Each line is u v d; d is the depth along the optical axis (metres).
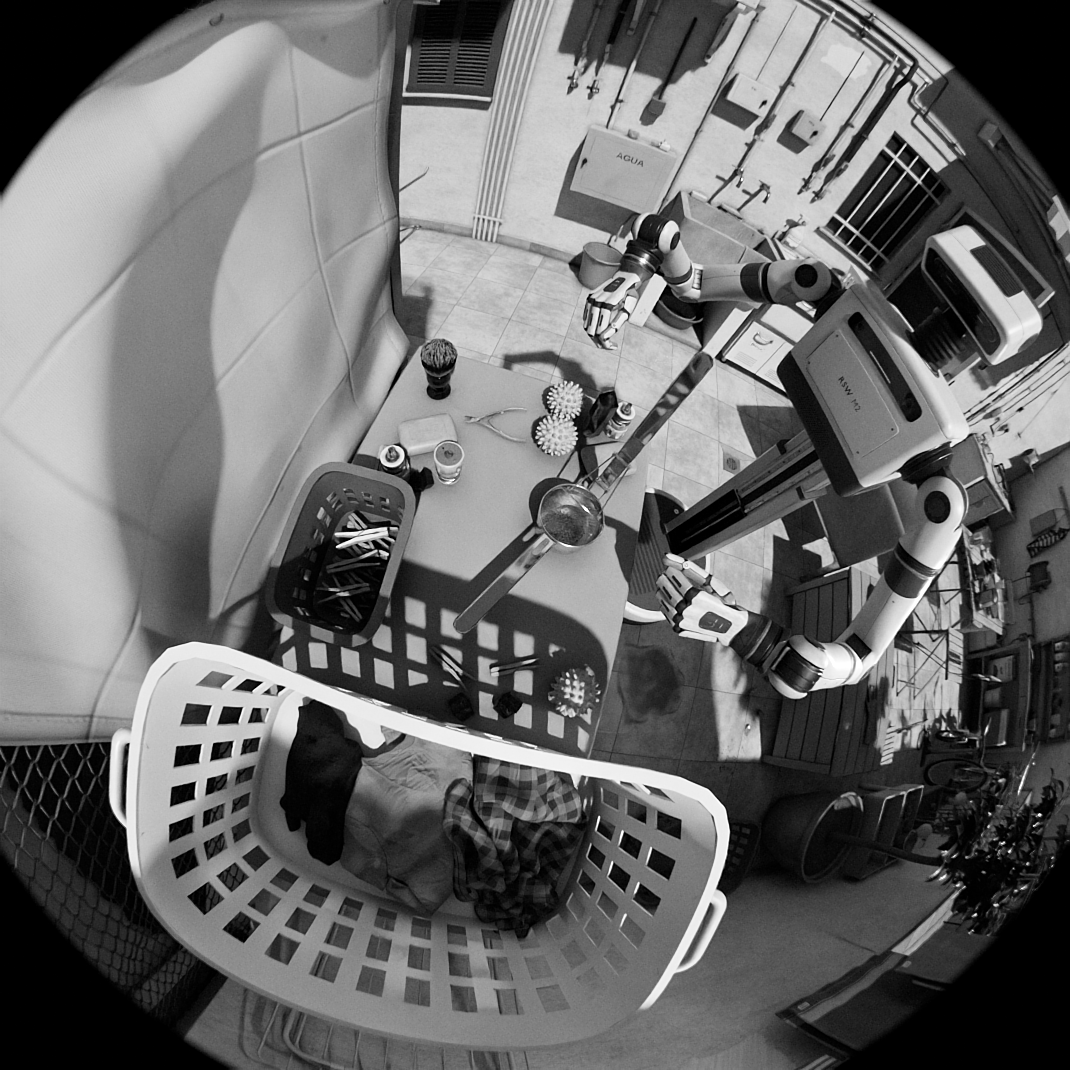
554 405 0.644
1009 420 1.526
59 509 0.130
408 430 0.584
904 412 0.366
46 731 0.101
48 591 0.129
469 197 1.982
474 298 2.039
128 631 0.217
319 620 0.463
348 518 0.544
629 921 0.833
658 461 1.864
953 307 0.242
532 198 1.928
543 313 2.091
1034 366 0.953
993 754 1.313
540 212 2.021
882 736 1.097
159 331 0.196
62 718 0.127
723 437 2.030
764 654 0.393
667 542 1.419
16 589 0.094
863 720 1.108
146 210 0.103
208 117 0.088
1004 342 0.169
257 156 0.175
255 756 0.369
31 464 0.098
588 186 1.637
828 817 1.025
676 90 0.999
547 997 0.420
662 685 1.486
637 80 1.005
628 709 1.428
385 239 0.479
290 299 0.349
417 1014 0.146
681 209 1.489
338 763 0.393
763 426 2.156
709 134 1.198
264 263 0.280
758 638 0.398
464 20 0.706
